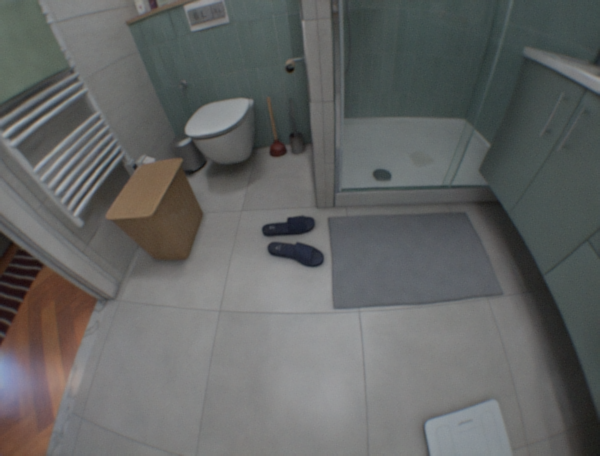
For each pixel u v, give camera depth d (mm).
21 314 1039
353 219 1217
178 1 995
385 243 1097
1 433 564
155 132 1484
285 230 1204
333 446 605
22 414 648
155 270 1168
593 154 401
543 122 571
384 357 777
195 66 1320
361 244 1113
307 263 1066
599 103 350
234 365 828
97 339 927
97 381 791
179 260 1193
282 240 1197
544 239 619
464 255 983
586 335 409
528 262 888
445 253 1008
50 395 729
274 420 684
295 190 1427
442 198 1190
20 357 849
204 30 1148
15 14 415
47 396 725
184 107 1547
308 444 619
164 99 1492
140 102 1303
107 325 975
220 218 1356
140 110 1311
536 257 656
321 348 836
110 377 805
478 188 1115
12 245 1527
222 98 1500
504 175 824
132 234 1005
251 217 1328
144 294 1077
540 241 638
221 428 674
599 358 349
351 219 1218
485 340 729
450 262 974
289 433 650
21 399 697
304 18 620
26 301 1104
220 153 1290
